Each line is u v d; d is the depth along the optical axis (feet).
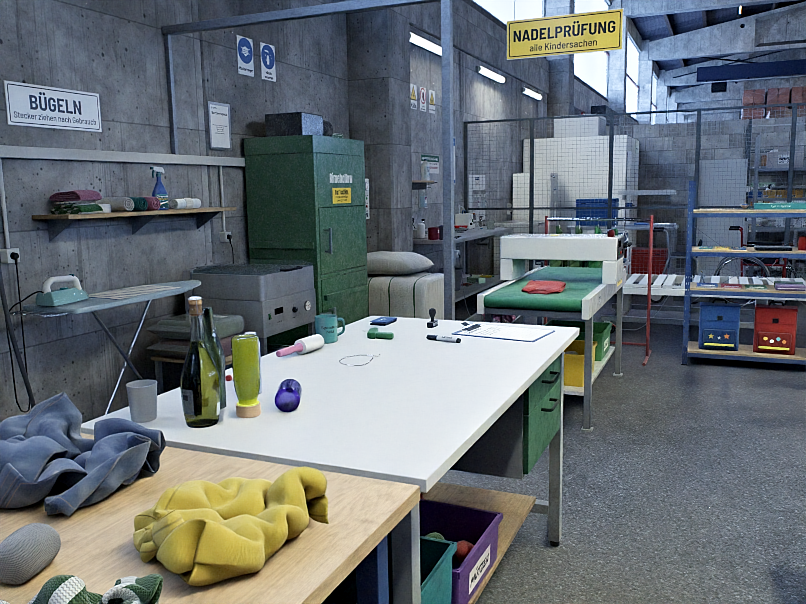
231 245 17.633
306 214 17.691
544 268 18.460
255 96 18.695
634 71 95.757
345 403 6.147
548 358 7.642
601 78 71.357
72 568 3.507
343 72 22.897
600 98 68.286
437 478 4.691
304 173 17.549
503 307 13.851
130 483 4.485
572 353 15.165
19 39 12.428
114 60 14.364
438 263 31.330
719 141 45.071
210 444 5.203
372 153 23.256
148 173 15.344
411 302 20.817
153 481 4.552
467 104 33.909
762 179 44.435
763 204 17.937
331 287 18.443
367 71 22.916
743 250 18.108
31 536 3.402
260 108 18.917
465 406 6.001
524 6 43.854
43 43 12.865
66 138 13.401
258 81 18.786
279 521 3.488
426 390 6.499
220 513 3.722
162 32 15.520
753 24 93.052
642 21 89.599
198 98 16.689
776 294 17.931
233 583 3.347
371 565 4.310
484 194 36.213
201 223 16.761
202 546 3.222
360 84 23.075
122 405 14.955
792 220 29.174
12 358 12.571
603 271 15.160
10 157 12.212
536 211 40.691
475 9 34.673
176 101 16.028
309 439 5.271
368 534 3.799
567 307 13.313
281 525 3.479
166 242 15.932
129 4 14.658
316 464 4.819
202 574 3.241
